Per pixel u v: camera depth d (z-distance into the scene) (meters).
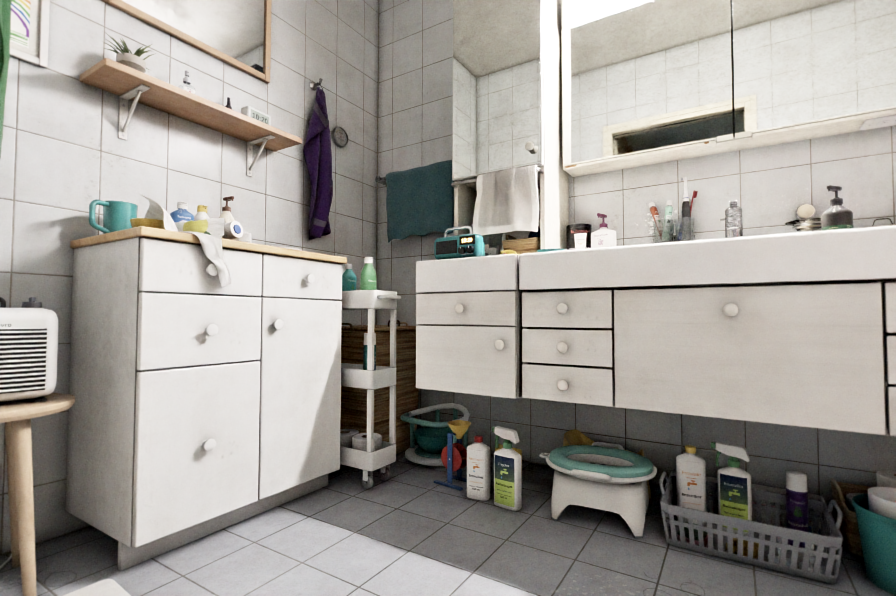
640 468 1.370
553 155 1.811
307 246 2.131
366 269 1.786
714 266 1.180
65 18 1.366
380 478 1.821
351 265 1.851
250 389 1.400
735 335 1.163
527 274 1.453
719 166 1.678
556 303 1.415
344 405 2.039
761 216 1.605
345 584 1.100
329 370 1.675
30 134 1.293
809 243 1.078
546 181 1.737
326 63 2.251
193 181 1.684
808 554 1.121
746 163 1.634
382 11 2.579
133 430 1.144
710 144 1.578
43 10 1.309
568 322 1.393
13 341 1.038
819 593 1.070
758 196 1.612
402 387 2.159
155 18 1.560
